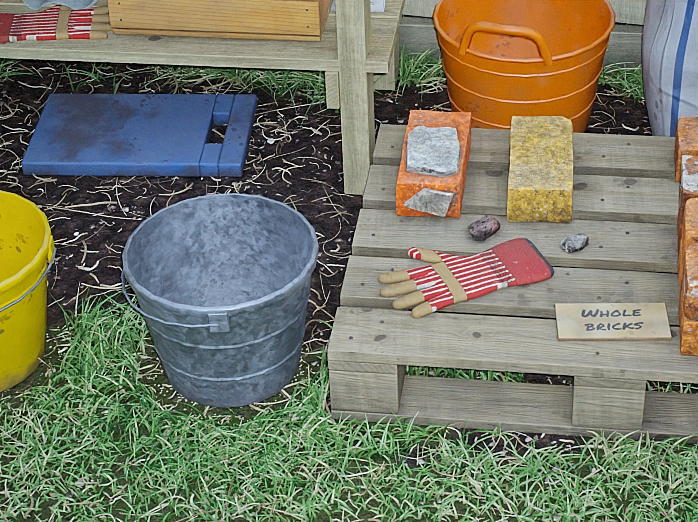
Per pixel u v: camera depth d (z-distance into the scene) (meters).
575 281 2.425
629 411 2.311
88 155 2.938
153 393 2.438
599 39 2.793
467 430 2.374
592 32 2.956
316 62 2.707
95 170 2.927
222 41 2.764
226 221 2.506
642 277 2.426
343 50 2.686
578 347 2.305
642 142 2.715
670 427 2.335
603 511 2.213
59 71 3.246
